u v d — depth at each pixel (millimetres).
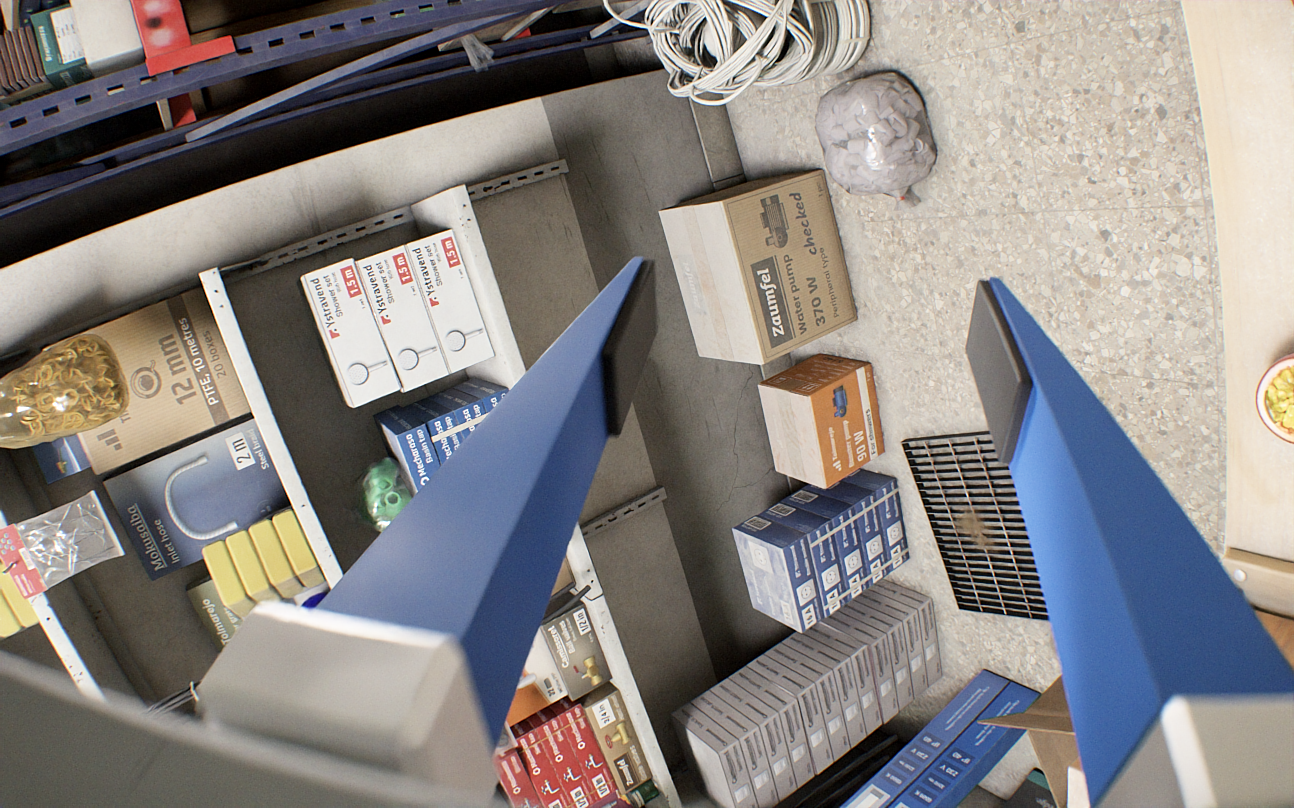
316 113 1648
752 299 1641
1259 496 428
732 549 2064
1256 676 54
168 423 1200
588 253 1762
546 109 1670
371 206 1513
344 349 1282
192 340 1208
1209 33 356
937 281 1553
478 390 1471
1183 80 972
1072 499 79
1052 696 1401
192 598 1351
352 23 1130
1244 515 442
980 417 1590
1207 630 59
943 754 1659
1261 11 326
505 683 75
